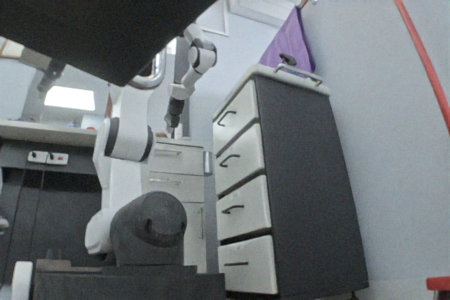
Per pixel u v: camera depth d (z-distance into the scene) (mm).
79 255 1350
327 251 761
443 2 687
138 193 859
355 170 994
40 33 294
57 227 1361
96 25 296
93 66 358
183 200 1360
